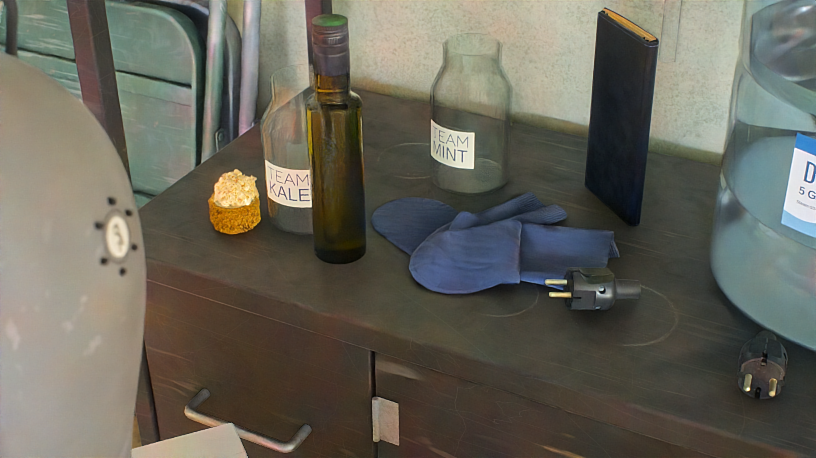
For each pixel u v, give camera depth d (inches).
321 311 40.40
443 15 53.62
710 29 47.97
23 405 20.35
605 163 45.58
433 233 44.29
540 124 53.98
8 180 19.06
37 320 19.64
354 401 42.62
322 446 44.69
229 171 48.98
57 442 21.28
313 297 41.05
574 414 37.97
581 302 39.55
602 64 44.17
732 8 47.11
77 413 21.24
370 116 53.29
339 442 44.11
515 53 52.81
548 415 38.52
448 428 41.01
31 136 19.71
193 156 57.61
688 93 49.79
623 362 37.72
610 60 43.56
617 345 38.49
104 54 40.71
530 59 52.60
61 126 20.39
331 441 44.30
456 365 38.56
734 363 37.59
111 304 20.89
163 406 48.27
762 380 35.70
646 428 36.07
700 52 48.66
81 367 20.73
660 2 48.43
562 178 48.16
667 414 35.54
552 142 50.91
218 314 43.85
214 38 55.30
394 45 55.67
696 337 38.81
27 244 19.15
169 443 37.19
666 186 47.50
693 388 36.55
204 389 46.35
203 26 57.90
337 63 38.99
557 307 40.37
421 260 42.16
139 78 58.46
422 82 55.93
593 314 39.99
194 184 48.07
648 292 41.08
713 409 35.68
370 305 40.60
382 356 40.83
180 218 45.75
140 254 22.06
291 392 44.03
